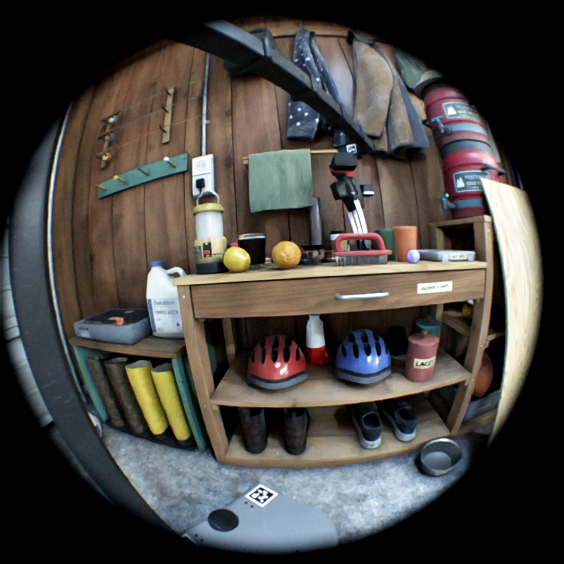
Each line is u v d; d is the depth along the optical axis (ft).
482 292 1.714
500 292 2.799
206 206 2.134
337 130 2.724
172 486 1.863
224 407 3.573
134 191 3.328
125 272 3.549
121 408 2.949
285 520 1.150
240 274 1.961
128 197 3.356
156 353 2.344
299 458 2.242
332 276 1.924
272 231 3.177
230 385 2.480
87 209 3.502
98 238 3.543
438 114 1.825
